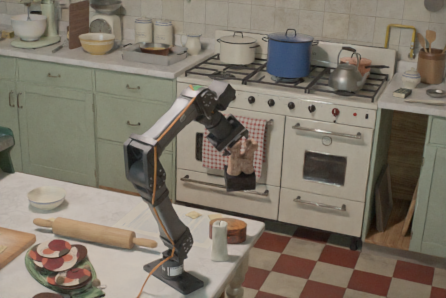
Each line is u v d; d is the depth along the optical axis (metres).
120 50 4.159
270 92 3.578
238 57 3.925
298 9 4.031
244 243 2.133
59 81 4.023
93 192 2.437
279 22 4.096
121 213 2.292
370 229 3.775
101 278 1.912
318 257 3.699
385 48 3.850
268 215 3.825
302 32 4.066
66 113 4.067
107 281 1.899
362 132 3.473
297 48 3.647
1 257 1.958
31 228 2.168
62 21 4.591
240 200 3.857
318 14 3.997
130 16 4.432
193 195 3.957
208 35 4.285
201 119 1.826
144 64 3.863
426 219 3.495
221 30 4.157
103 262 1.993
